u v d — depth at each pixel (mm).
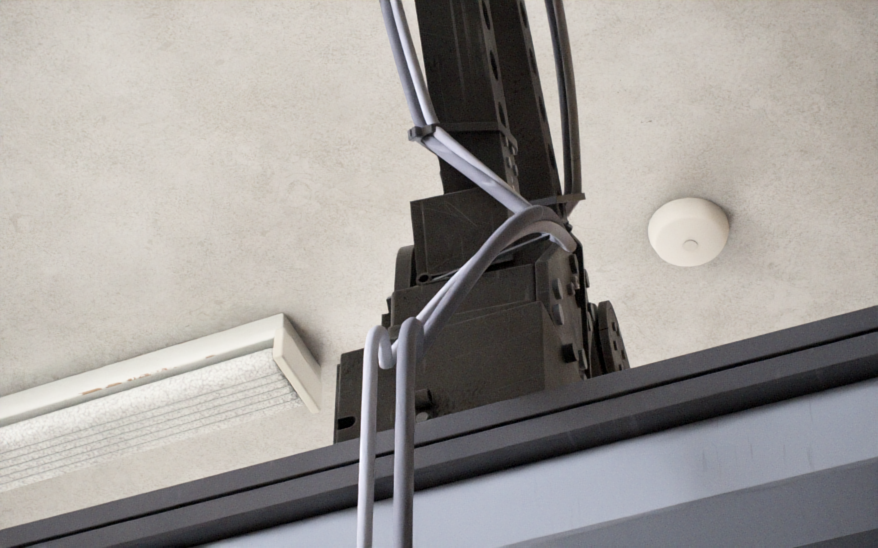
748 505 867
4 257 3150
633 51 2885
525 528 890
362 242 3127
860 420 864
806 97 2938
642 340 3265
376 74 2914
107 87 2931
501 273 1015
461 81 1110
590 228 3107
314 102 2947
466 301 1009
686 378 899
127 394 3255
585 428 900
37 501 3528
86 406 3274
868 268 3159
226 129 2981
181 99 2945
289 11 2841
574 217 3092
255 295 3202
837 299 3203
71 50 2887
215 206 3080
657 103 2947
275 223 3102
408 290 1024
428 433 929
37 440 3300
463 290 932
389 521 919
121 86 2929
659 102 2945
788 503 866
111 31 2865
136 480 3491
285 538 934
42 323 3244
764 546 885
